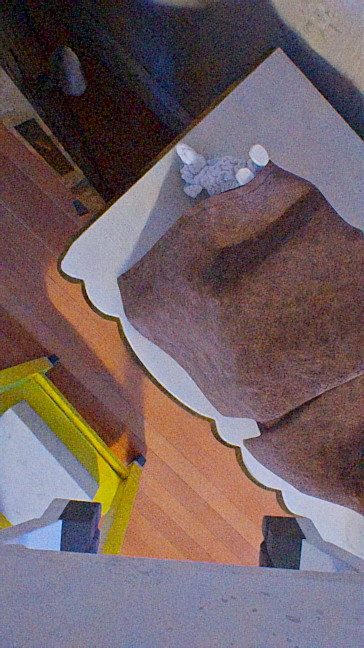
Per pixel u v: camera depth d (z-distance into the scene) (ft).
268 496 4.803
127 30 3.599
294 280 1.660
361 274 1.652
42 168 4.624
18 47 1.928
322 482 1.632
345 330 1.617
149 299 1.947
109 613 0.257
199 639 0.243
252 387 1.667
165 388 2.179
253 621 0.260
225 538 4.829
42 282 4.686
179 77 3.541
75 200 4.549
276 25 2.143
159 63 3.630
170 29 3.014
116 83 4.576
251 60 2.552
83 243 2.128
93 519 0.438
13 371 3.614
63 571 0.292
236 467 4.787
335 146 2.101
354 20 1.760
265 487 2.214
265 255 1.681
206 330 1.778
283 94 2.089
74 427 4.039
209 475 4.793
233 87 2.109
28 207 4.645
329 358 1.615
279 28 2.144
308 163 2.105
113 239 2.126
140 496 4.807
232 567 0.316
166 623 0.253
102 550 2.832
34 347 4.723
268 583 0.297
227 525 4.822
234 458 4.782
